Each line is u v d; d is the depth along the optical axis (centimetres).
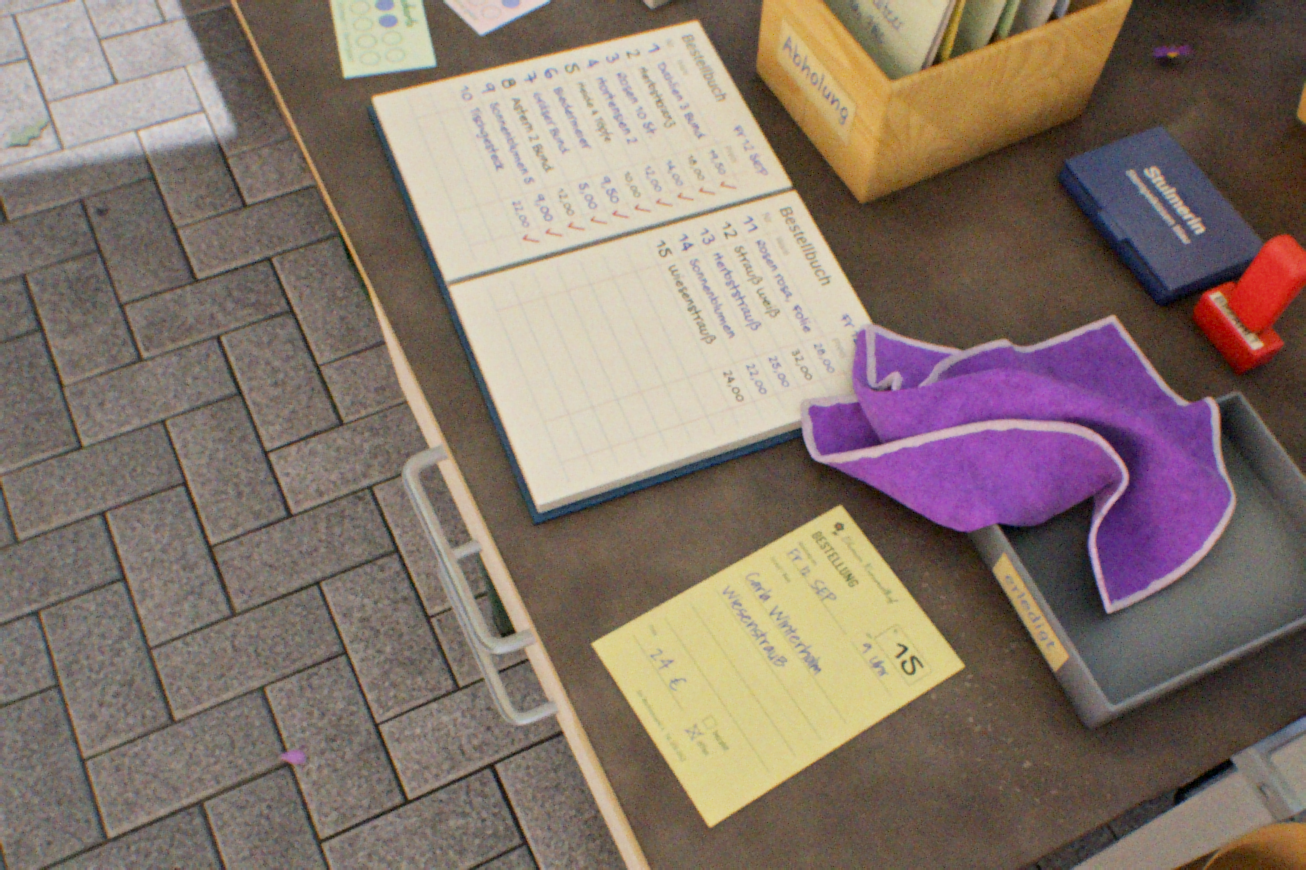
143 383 161.3
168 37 189.8
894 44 62.8
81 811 135.7
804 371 61.2
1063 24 63.7
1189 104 73.8
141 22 190.8
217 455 157.2
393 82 69.6
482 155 66.1
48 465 154.7
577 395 59.6
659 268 63.5
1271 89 74.9
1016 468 56.5
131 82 185.1
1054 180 70.1
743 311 62.6
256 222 174.8
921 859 51.8
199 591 148.6
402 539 153.9
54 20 189.6
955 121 65.9
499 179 65.4
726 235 64.8
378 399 163.0
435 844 137.1
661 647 55.1
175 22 191.5
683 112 68.7
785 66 68.5
